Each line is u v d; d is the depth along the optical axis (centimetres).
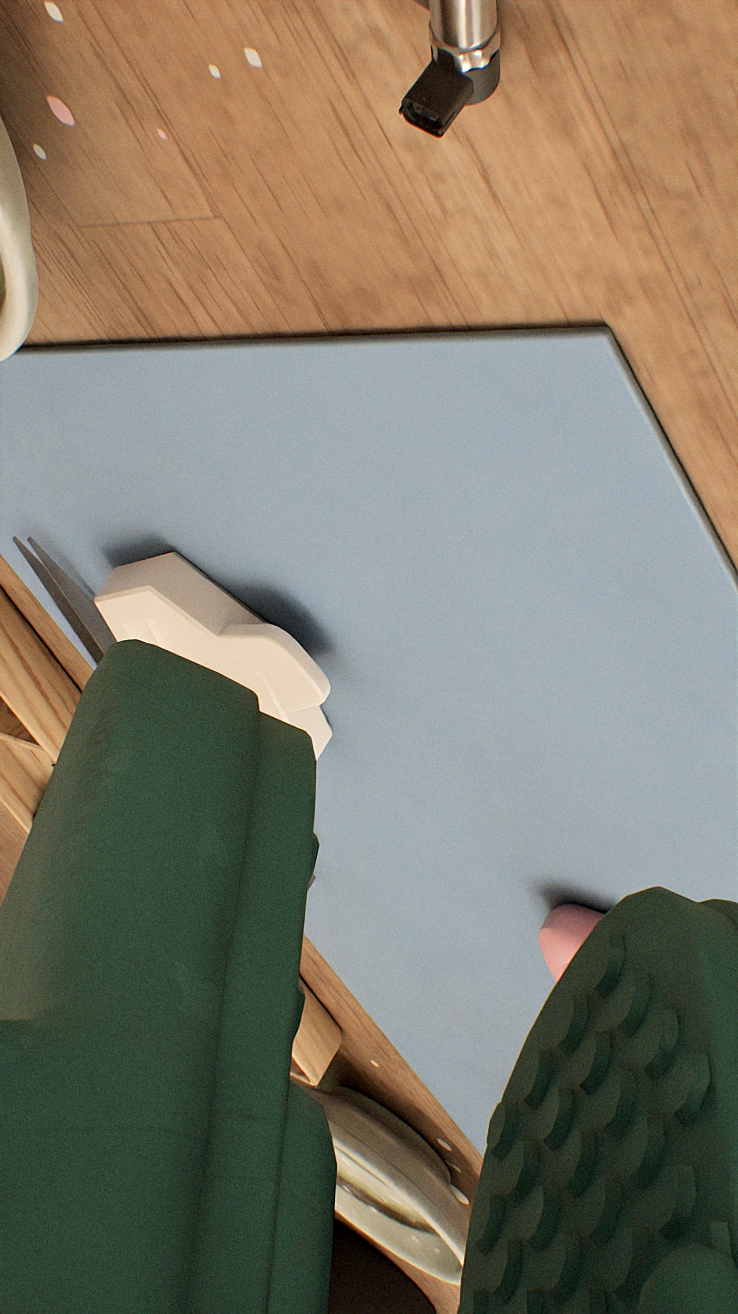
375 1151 60.3
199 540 37.7
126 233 30.9
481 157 23.9
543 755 35.2
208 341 31.8
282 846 7.9
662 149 21.8
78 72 28.3
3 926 8.8
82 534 41.4
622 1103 8.9
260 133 26.5
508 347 26.2
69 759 8.3
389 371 28.6
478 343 26.6
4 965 8.1
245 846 7.8
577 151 22.7
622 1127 8.9
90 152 29.8
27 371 36.9
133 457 36.8
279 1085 7.0
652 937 9.3
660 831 34.4
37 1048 6.5
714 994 8.5
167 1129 6.5
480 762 37.2
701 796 32.5
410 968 49.7
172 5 25.6
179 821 7.6
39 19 27.9
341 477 32.1
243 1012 7.1
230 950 7.3
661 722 31.4
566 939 38.7
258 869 7.7
